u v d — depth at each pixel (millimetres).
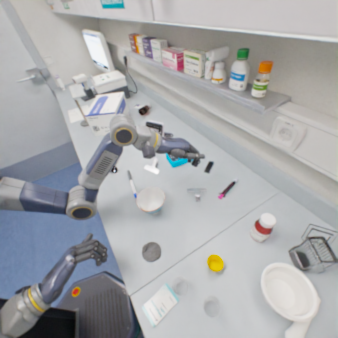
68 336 871
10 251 1574
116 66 1734
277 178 629
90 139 1025
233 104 608
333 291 433
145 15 315
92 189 523
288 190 611
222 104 653
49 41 1517
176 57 696
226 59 610
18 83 1564
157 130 818
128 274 513
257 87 477
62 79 1720
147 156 391
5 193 449
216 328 412
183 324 424
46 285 369
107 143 441
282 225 557
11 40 1394
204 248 537
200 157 522
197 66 635
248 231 556
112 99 1034
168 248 550
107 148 447
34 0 1343
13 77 1525
